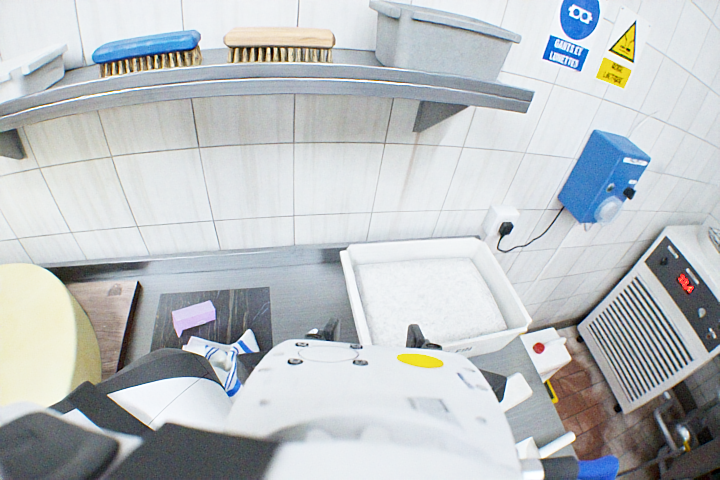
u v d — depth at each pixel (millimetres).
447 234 978
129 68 363
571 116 738
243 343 665
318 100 607
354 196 802
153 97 354
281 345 151
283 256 844
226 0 432
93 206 637
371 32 527
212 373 264
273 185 729
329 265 894
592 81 665
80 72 402
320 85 401
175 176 649
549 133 769
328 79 398
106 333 620
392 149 726
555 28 554
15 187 528
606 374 1557
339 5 481
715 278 966
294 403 91
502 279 774
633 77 664
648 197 1082
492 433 82
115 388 198
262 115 603
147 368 220
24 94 297
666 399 1204
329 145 686
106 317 647
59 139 502
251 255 816
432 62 424
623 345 1454
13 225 590
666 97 723
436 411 90
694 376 1442
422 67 428
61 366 442
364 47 546
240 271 839
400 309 729
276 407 89
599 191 788
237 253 803
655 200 1111
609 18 538
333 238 891
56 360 447
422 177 802
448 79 427
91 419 167
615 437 1384
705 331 983
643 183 1007
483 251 849
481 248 857
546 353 1289
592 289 1578
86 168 568
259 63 363
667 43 584
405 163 761
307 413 68
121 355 600
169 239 766
